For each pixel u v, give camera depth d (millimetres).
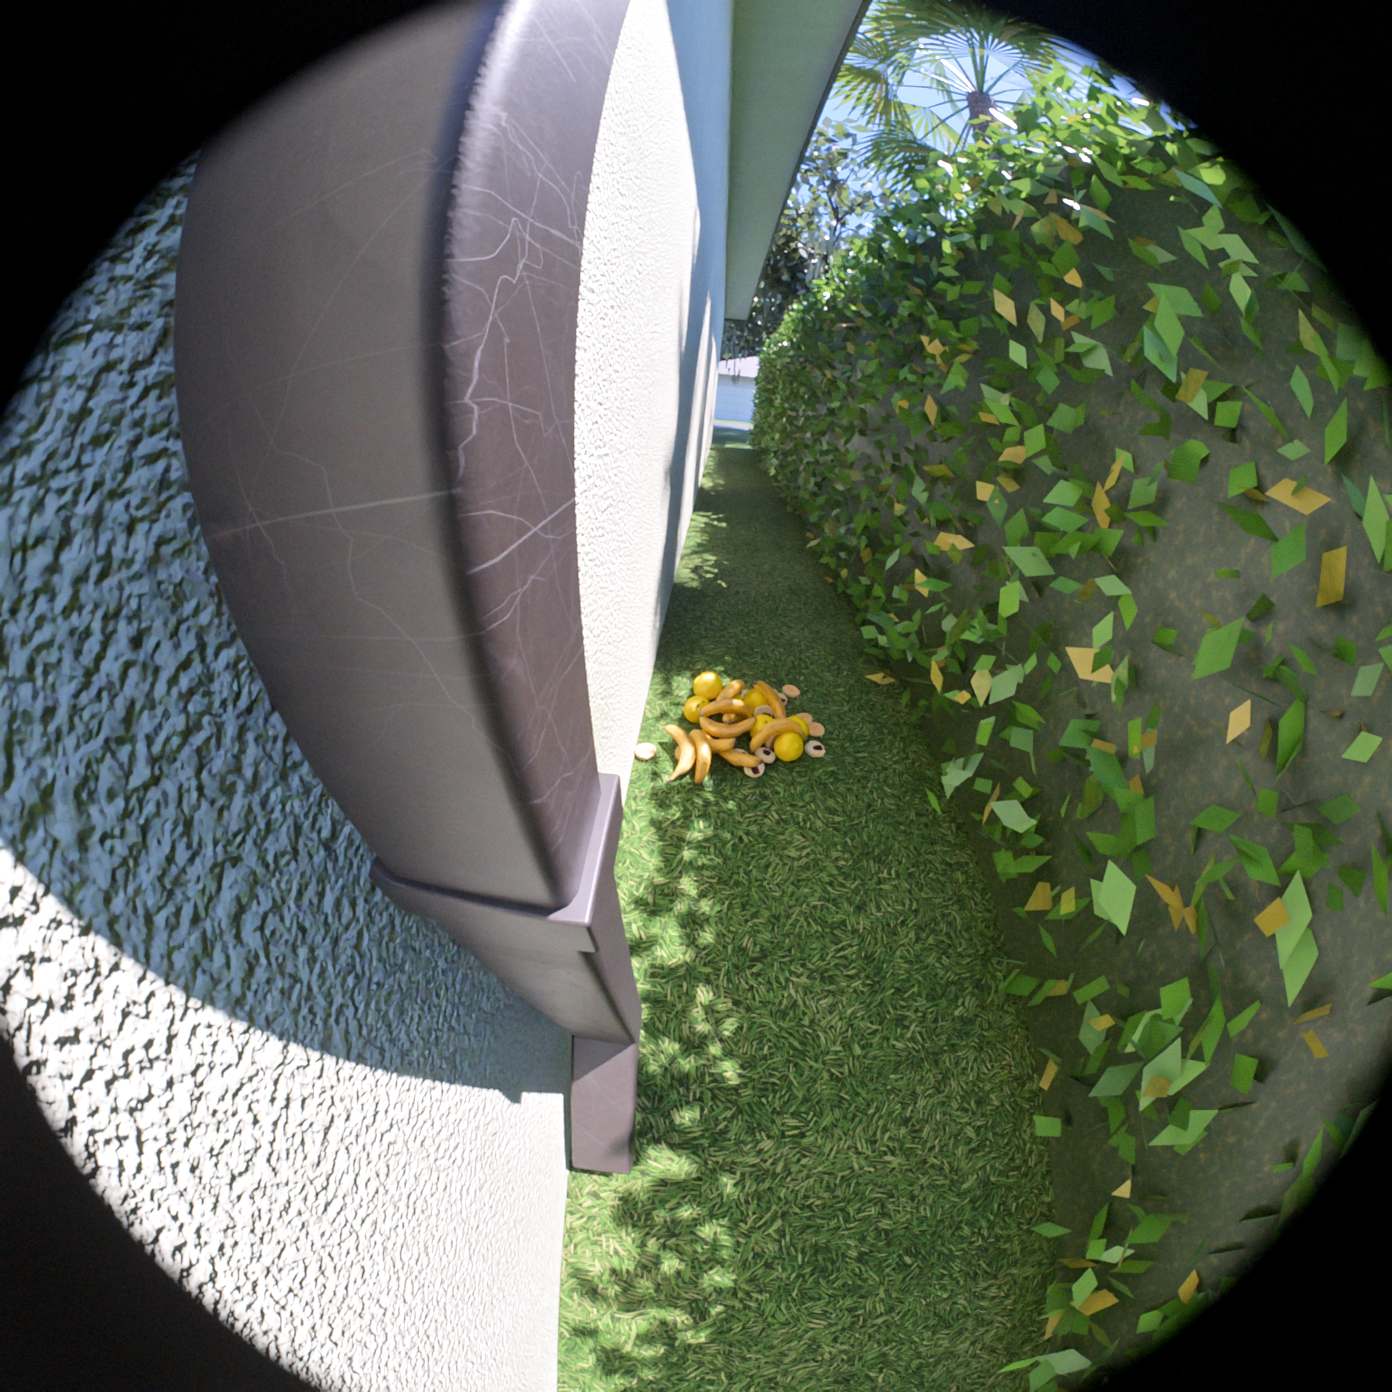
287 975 83
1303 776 159
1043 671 716
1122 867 461
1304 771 158
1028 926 657
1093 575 559
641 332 473
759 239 2549
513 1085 267
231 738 73
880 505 1592
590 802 148
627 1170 347
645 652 1091
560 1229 295
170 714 50
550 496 77
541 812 99
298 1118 61
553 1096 373
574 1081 383
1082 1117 332
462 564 55
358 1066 104
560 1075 411
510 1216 188
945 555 1111
